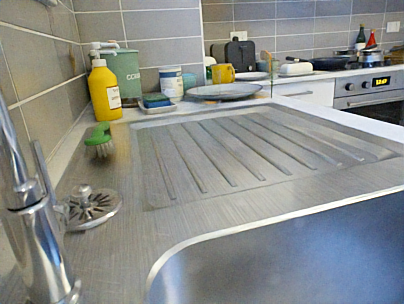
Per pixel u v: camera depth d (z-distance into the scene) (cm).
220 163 41.2
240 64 147.7
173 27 107.0
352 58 178.8
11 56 37.8
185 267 23.7
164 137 55.9
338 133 47.9
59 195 33.0
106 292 19.0
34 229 15.8
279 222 25.8
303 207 27.0
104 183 35.4
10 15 40.0
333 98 144.2
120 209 29.1
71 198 31.2
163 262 21.8
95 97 68.0
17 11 43.0
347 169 34.1
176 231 24.9
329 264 28.8
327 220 27.4
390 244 30.7
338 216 27.7
